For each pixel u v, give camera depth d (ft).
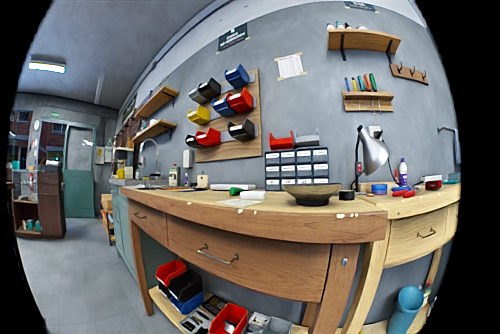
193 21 4.299
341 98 1.828
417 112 0.776
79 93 5.786
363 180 1.625
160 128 4.220
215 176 3.229
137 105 6.804
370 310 1.131
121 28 3.505
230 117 2.996
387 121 1.313
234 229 0.839
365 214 0.452
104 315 1.539
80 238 4.174
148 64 6.522
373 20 1.064
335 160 1.918
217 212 0.912
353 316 0.724
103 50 4.021
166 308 2.183
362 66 1.511
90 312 1.288
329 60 1.893
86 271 2.501
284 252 0.803
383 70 1.225
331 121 1.951
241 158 2.880
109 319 1.537
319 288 0.650
